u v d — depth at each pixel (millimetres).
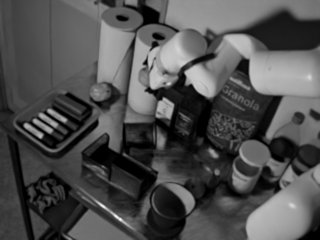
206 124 1419
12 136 1270
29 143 1244
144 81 1122
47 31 1885
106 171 1160
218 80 864
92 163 1177
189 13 1243
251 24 1133
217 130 1299
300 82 683
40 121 1283
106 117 1371
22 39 2055
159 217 1038
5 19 2058
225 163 1309
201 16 1222
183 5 1240
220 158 1321
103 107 1401
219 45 887
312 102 1143
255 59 764
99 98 1385
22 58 2151
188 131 1314
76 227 1528
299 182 748
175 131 1354
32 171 2235
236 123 1246
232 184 1217
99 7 1553
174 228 1108
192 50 854
